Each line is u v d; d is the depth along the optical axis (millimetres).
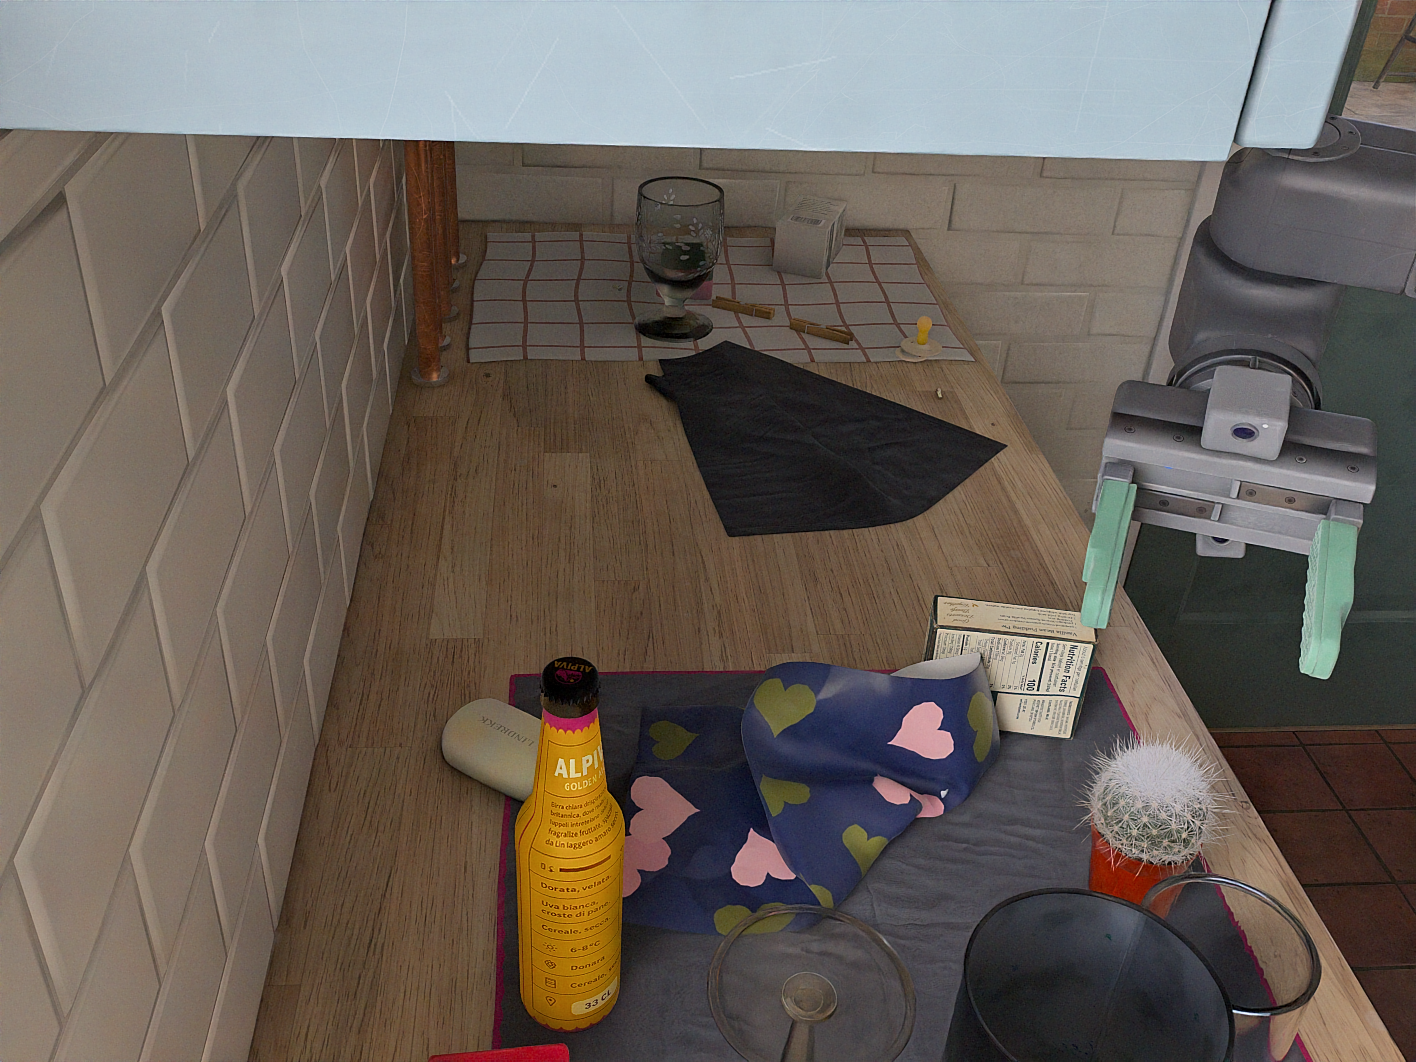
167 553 546
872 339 1464
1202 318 634
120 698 488
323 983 729
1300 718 2337
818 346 1441
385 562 1063
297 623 811
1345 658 2268
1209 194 1762
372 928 761
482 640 987
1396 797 2222
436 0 236
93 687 464
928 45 248
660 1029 715
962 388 1379
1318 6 253
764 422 1268
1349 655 2265
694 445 1246
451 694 934
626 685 951
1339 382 1965
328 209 922
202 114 243
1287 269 627
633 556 1089
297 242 816
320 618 888
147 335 524
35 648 410
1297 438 578
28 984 403
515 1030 709
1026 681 900
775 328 1475
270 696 738
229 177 649
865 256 1671
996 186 1747
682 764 878
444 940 757
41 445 414
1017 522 1166
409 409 1277
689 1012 725
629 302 1513
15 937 394
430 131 248
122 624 494
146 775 518
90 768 456
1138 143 262
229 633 647
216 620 624
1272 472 567
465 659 967
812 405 1320
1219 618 2198
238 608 665
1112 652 1016
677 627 1013
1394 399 1990
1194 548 2107
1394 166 593
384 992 726
